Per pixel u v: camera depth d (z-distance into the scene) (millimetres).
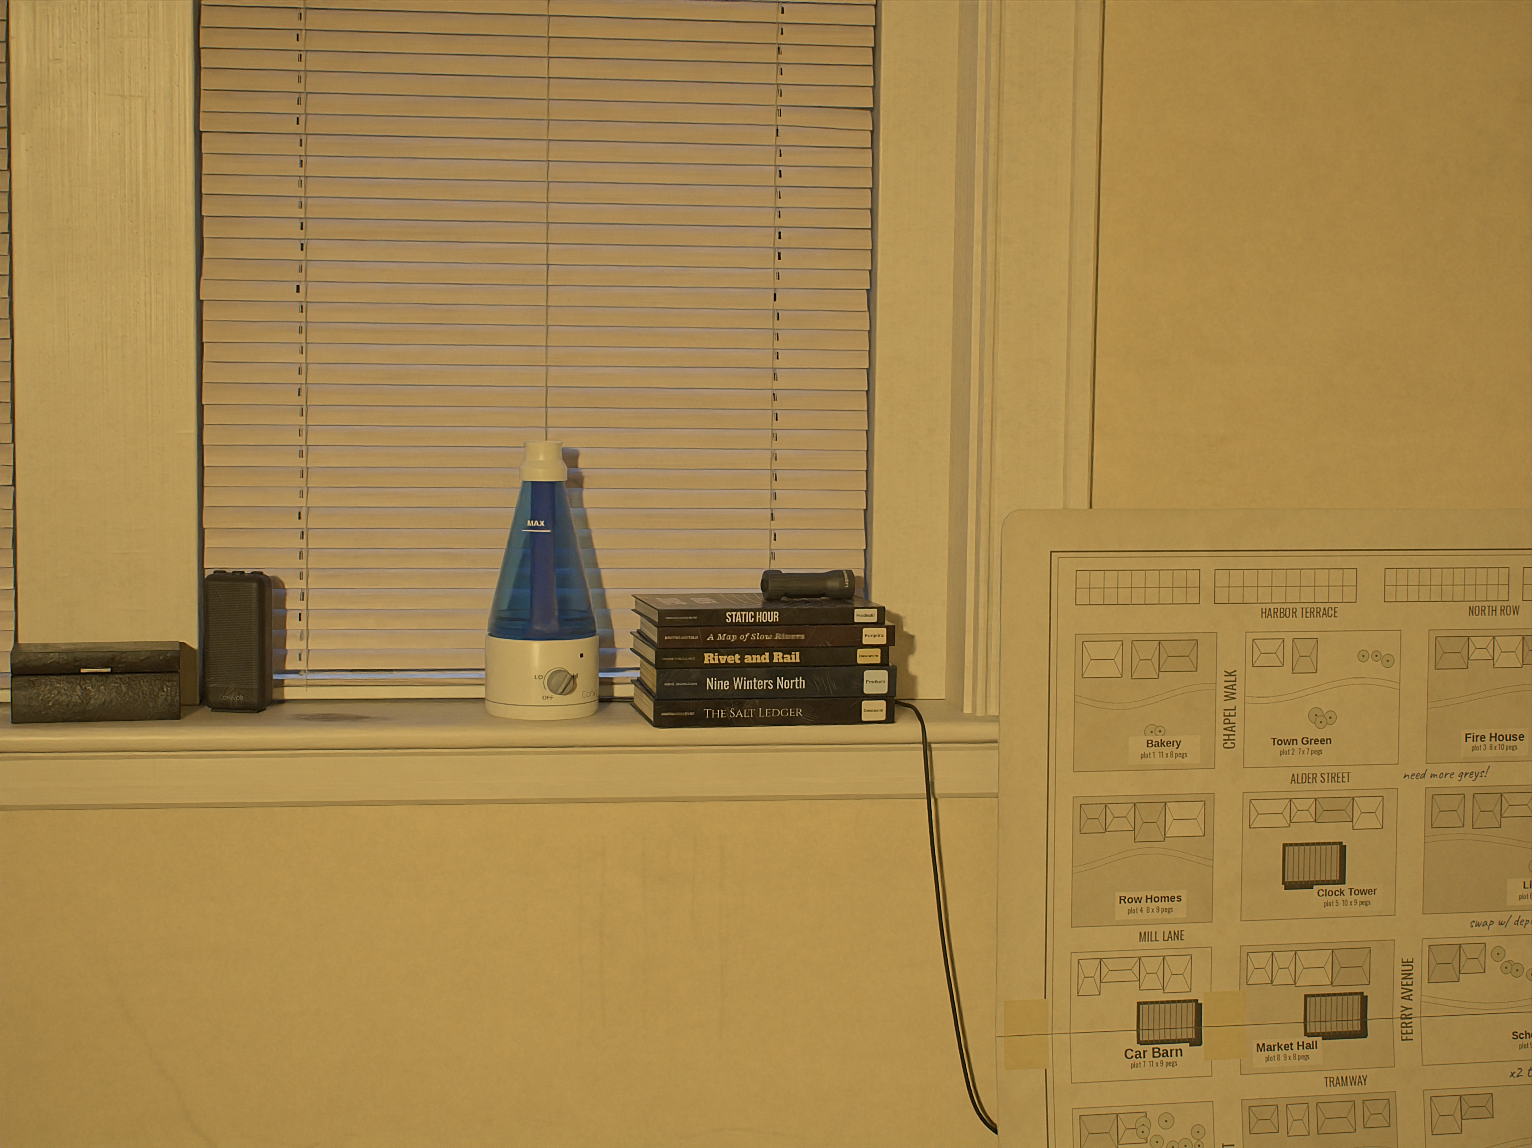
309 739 2357
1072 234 2439
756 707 2392
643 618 2488
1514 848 2560
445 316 2489
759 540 2555
